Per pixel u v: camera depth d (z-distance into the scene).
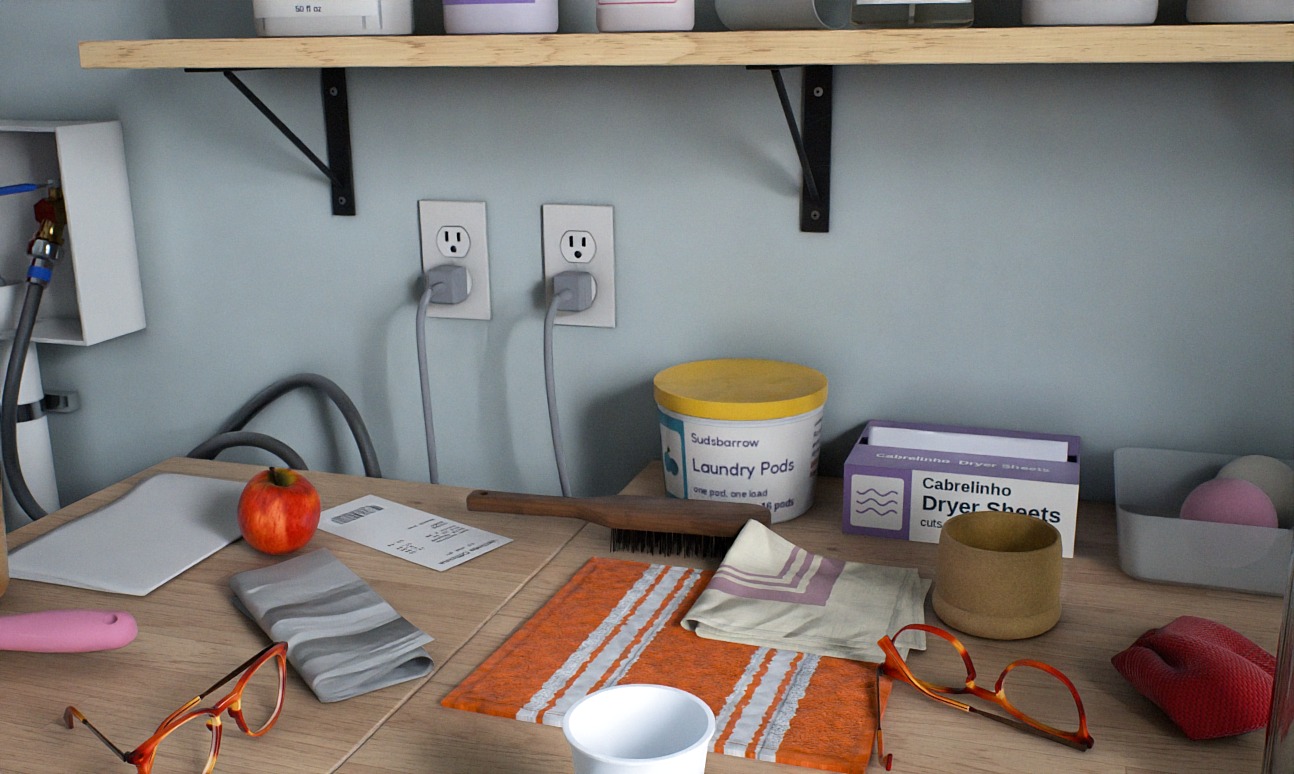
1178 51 0.788
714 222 1.160
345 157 1.256
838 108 1.098
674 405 1.054
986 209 1.081
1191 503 0.959
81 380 1.445
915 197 1.097
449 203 1.234
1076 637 0.865
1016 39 0.815
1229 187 1.017
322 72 1.240
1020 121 1.054
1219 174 1.017
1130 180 1.039
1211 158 1.015
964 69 1.057
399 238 1.267
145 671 0.836
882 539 1.036
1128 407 1.087
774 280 1.156
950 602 0.874
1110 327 1.074
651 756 0.625
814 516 1.087
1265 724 0.729
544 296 1.233
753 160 1.133
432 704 0.790
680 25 0.951
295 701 0.796
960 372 1.125
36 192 1.390
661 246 1.182
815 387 1.070
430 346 1.288
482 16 0.982
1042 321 1.091
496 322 1.257
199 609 0.926
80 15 1.316
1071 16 0.854
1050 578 0.856
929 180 1.089
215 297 1.356
